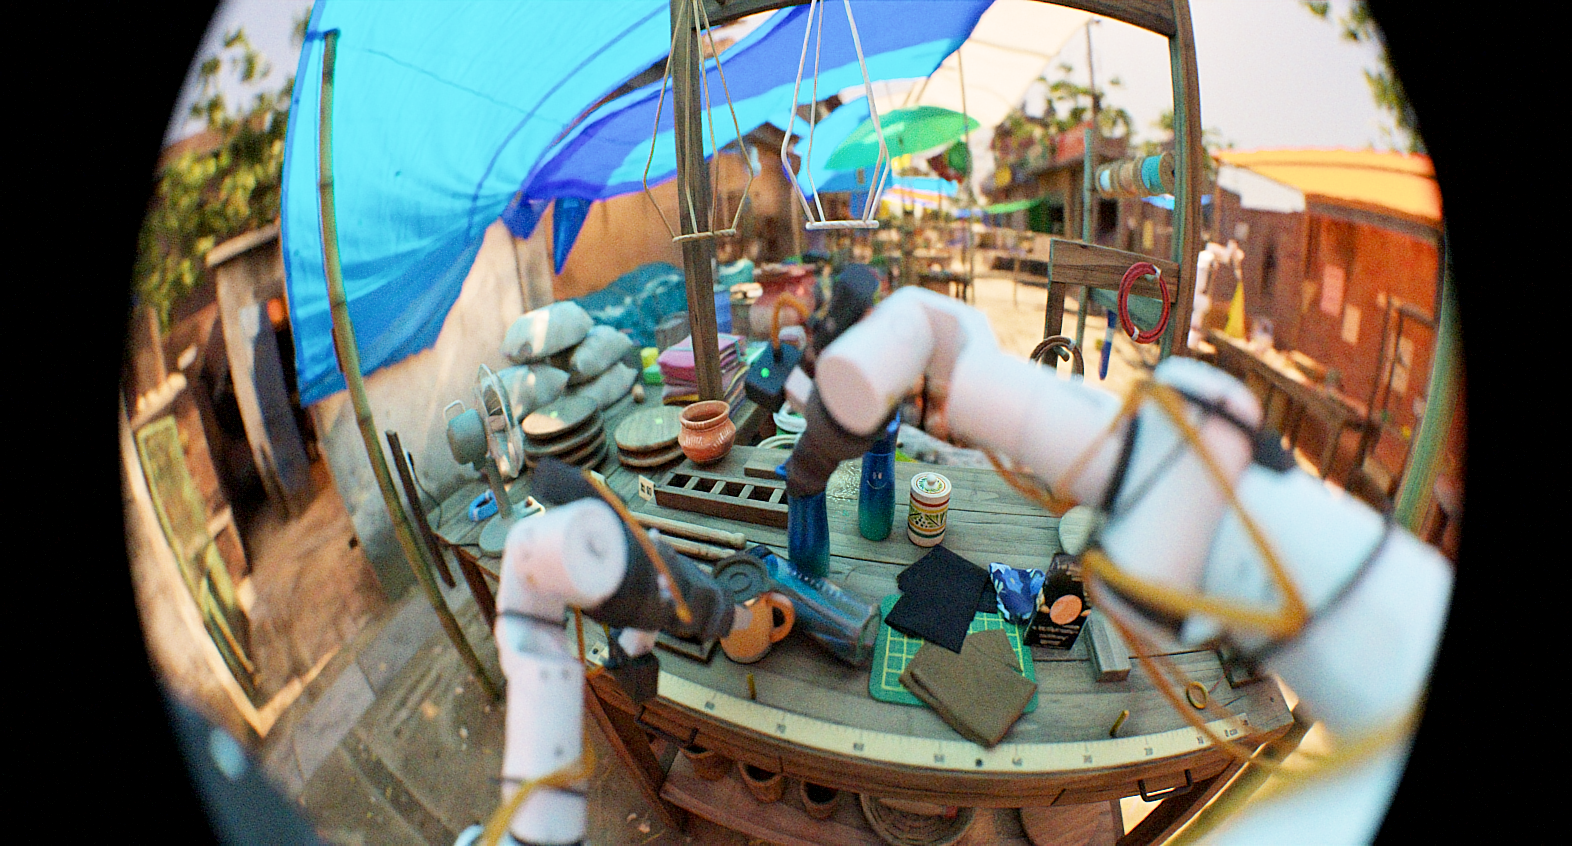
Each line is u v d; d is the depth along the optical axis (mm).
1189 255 570
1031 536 684
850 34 1652
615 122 1769
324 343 983
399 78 681
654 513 837
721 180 8617
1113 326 1071
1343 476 1283
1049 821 575
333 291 577
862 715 446
